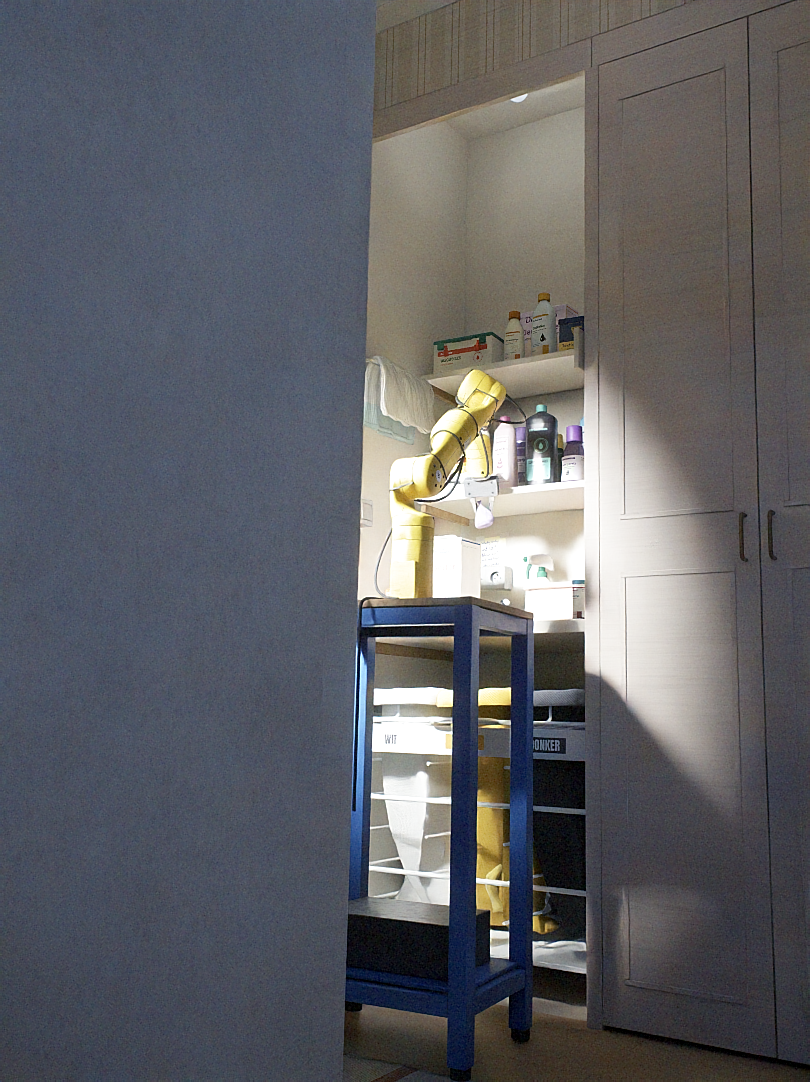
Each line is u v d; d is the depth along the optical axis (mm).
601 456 2508
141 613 634
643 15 2620
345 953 937
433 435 2457
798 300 2314
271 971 749
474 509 3080
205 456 701
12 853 534
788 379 2301
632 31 2632
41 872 552
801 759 2174
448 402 3436
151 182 661
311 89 860
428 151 3486
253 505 753
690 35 2551
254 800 738
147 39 665
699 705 2300
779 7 2438
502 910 2781
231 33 754
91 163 611
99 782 594
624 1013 2291
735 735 2247
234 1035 705
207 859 685
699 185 2477
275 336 791
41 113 576
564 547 3293
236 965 710
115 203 629
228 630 717
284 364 801
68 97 596
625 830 2343
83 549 590
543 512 3342
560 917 2696
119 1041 602
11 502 543
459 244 3621
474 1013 1990
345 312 974
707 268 2436
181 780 663
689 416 2407
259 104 784
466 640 2073
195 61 711
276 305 794
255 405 761
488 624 2150
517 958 2234
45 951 552
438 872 2740
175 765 658
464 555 3056
